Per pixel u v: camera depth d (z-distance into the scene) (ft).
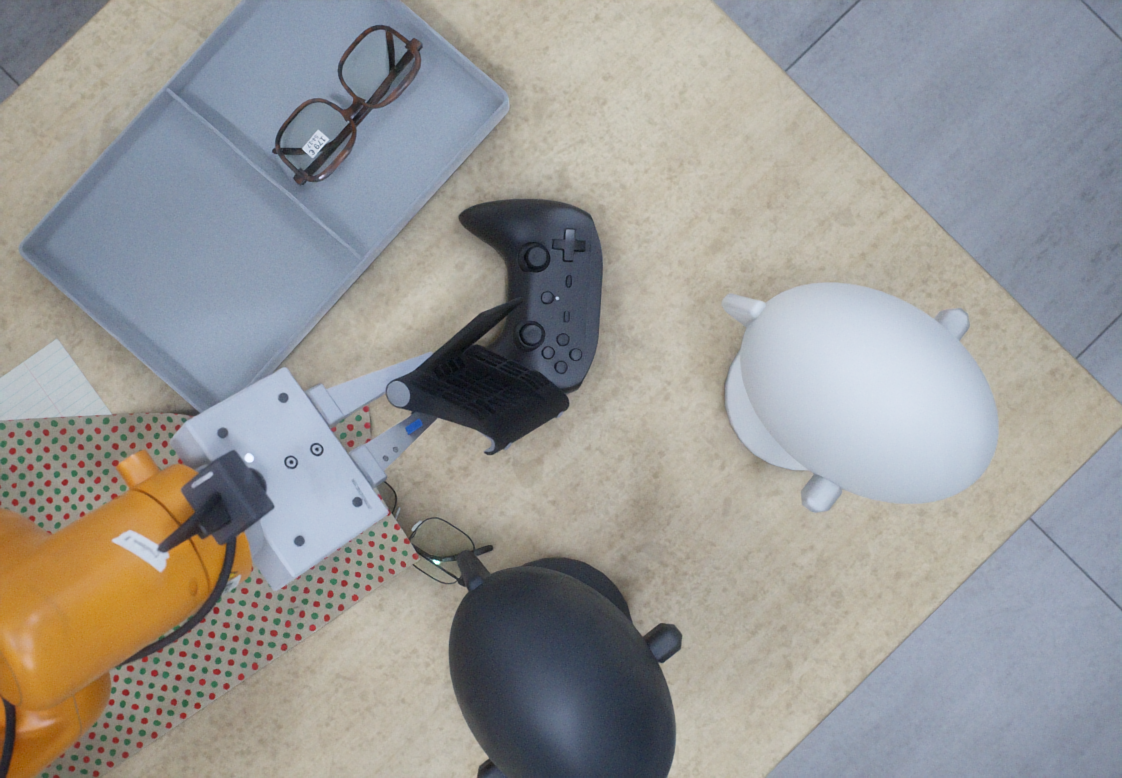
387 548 3.219
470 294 3.298
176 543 2.033
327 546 2.408
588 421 3.289
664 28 3.318
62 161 3.307
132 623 2.144
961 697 6.204
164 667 3.266
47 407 3.288
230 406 2.414
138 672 3.265
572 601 2.504
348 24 3.308
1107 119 6.285
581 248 3.150
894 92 6.288
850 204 3.306
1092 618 6.215
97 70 3.314
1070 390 3.292
